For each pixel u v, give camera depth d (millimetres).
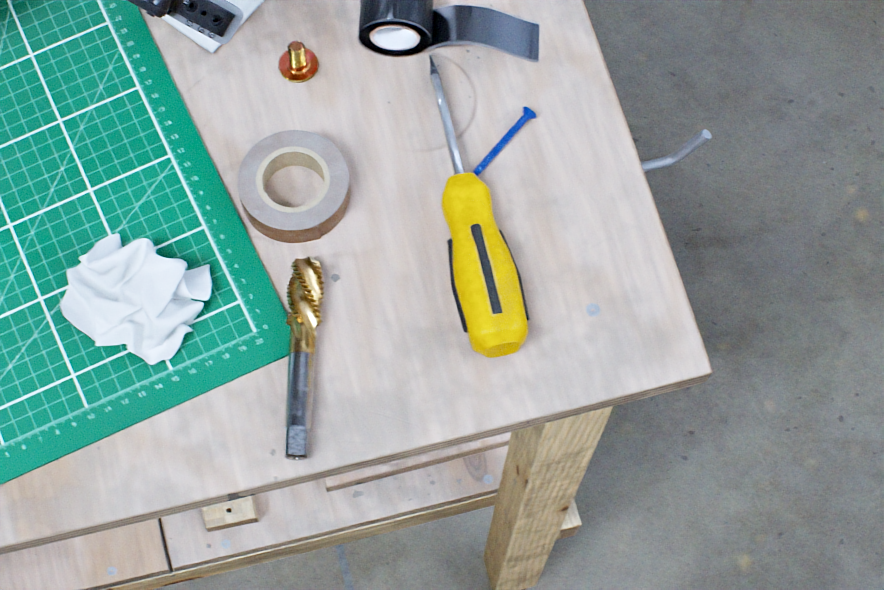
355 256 871
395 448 831
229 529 1316
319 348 851
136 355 844
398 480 1334
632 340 855
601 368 849
